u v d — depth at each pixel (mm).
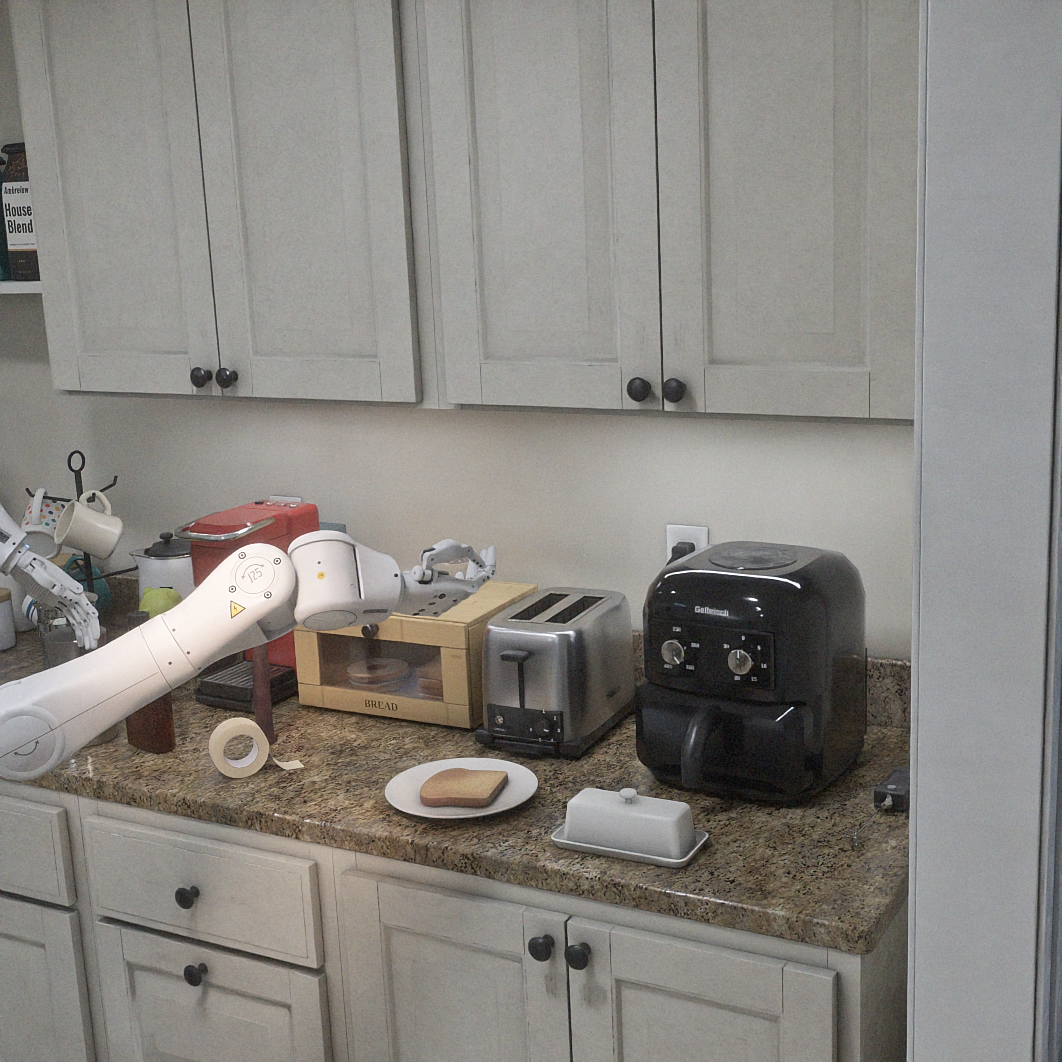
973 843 1524
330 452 2698
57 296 2478
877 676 2278
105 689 1652
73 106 2377
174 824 2172
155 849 2171
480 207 2081
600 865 1872
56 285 2474
